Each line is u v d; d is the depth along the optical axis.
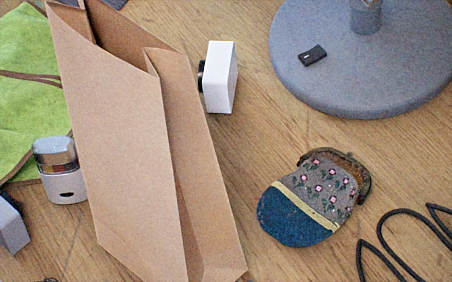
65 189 0.896
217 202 0.777
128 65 0.660
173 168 0.732
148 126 0.691
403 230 0.863
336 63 0.946
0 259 0.887
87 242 0.888
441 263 0.841
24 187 0.929
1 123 0.958
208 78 0.928
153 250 0.807
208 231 0.801
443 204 0.874
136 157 0.731
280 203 0.878
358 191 0.879
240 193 0.902
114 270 0.869
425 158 0.903
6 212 0.864
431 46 0.949
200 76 0.943
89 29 0.709
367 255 0.853
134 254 0.843
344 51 0.950
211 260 0.825
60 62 0.737
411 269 0.837
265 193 0.888
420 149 0.909
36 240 0.895
